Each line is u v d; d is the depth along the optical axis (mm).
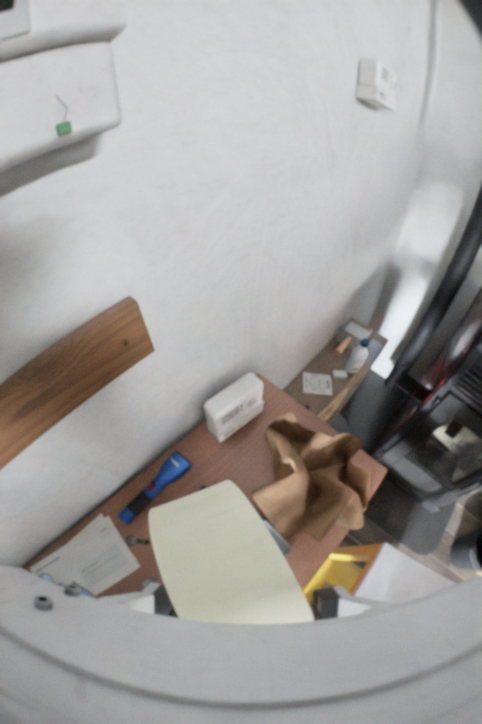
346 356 908
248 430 501
